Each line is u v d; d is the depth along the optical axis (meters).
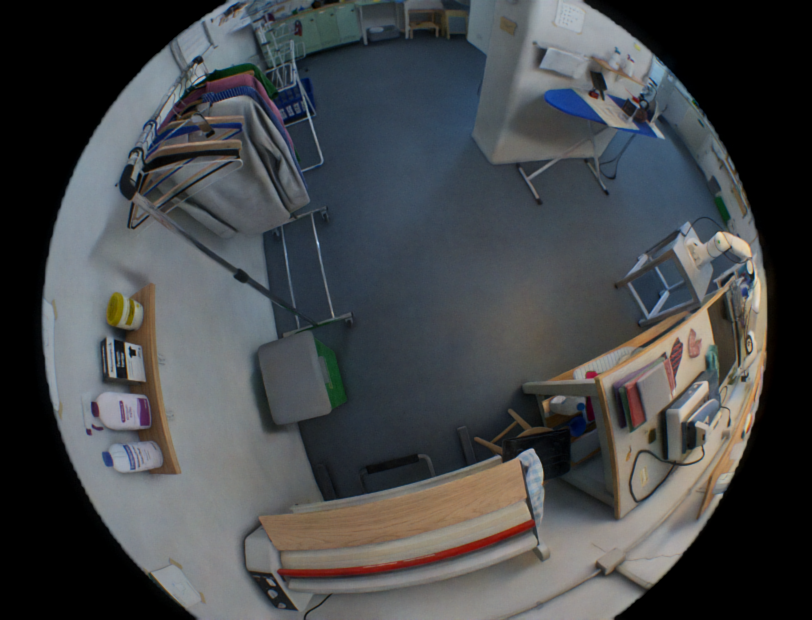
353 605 0.690
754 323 0.501
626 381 0.764
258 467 1.056
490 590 0.642
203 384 0.897
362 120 2.158
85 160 0.209
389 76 2.325
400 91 2.248
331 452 1.615
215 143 0.475
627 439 0.757
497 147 1.826
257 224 1.152
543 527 0.939
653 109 0.975
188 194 0.791
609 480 0.839
